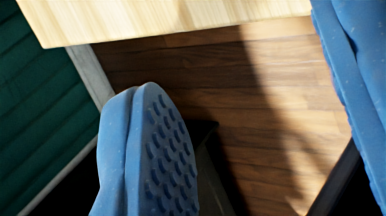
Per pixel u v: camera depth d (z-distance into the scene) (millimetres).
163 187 95
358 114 71
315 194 1903
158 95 109
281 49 1615
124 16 541
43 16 645
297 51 1580
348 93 74
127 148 95
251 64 1736
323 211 874
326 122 1669
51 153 2190
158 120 105
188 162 111
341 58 79
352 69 76
